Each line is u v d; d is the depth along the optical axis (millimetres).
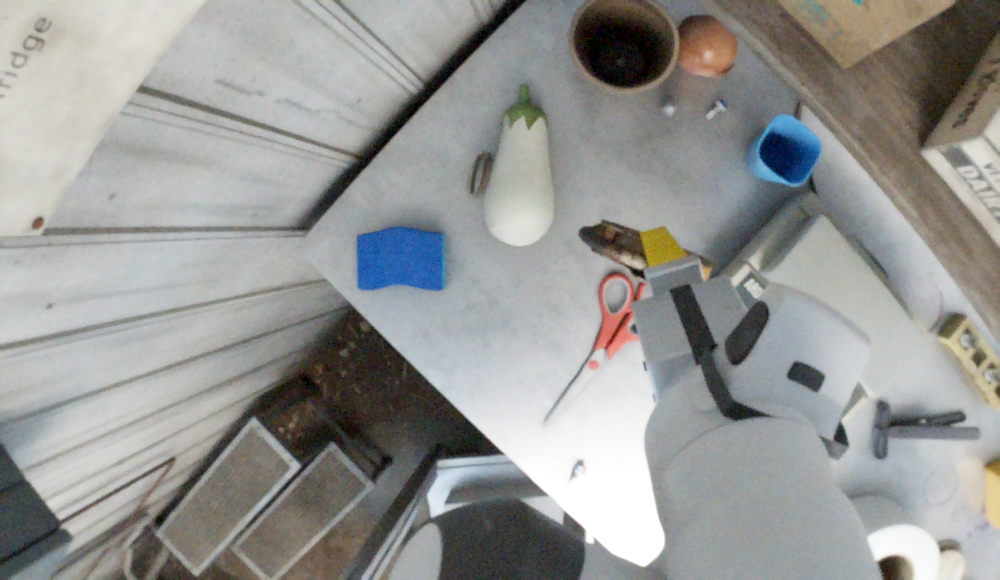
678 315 388
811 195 680
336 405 1788
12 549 441
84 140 355
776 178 676
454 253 806
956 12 349
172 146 466
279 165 661
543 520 274
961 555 755
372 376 1769
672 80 759
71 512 898
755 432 280
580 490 812
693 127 761
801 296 296
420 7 626
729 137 757
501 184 724
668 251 459
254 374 1281
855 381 302
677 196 771
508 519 266
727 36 681
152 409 902
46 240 398
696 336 362
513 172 723
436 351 818
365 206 814
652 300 413
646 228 778
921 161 362
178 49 382
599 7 685
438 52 765
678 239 775
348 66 609
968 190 342
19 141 302
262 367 1298
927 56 355
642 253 533
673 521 284
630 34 742
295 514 1628
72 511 899
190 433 1214
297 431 1809
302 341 1453
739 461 271
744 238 765
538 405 810
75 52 293
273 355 1318
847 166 742
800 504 236
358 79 651
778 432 279
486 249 801
